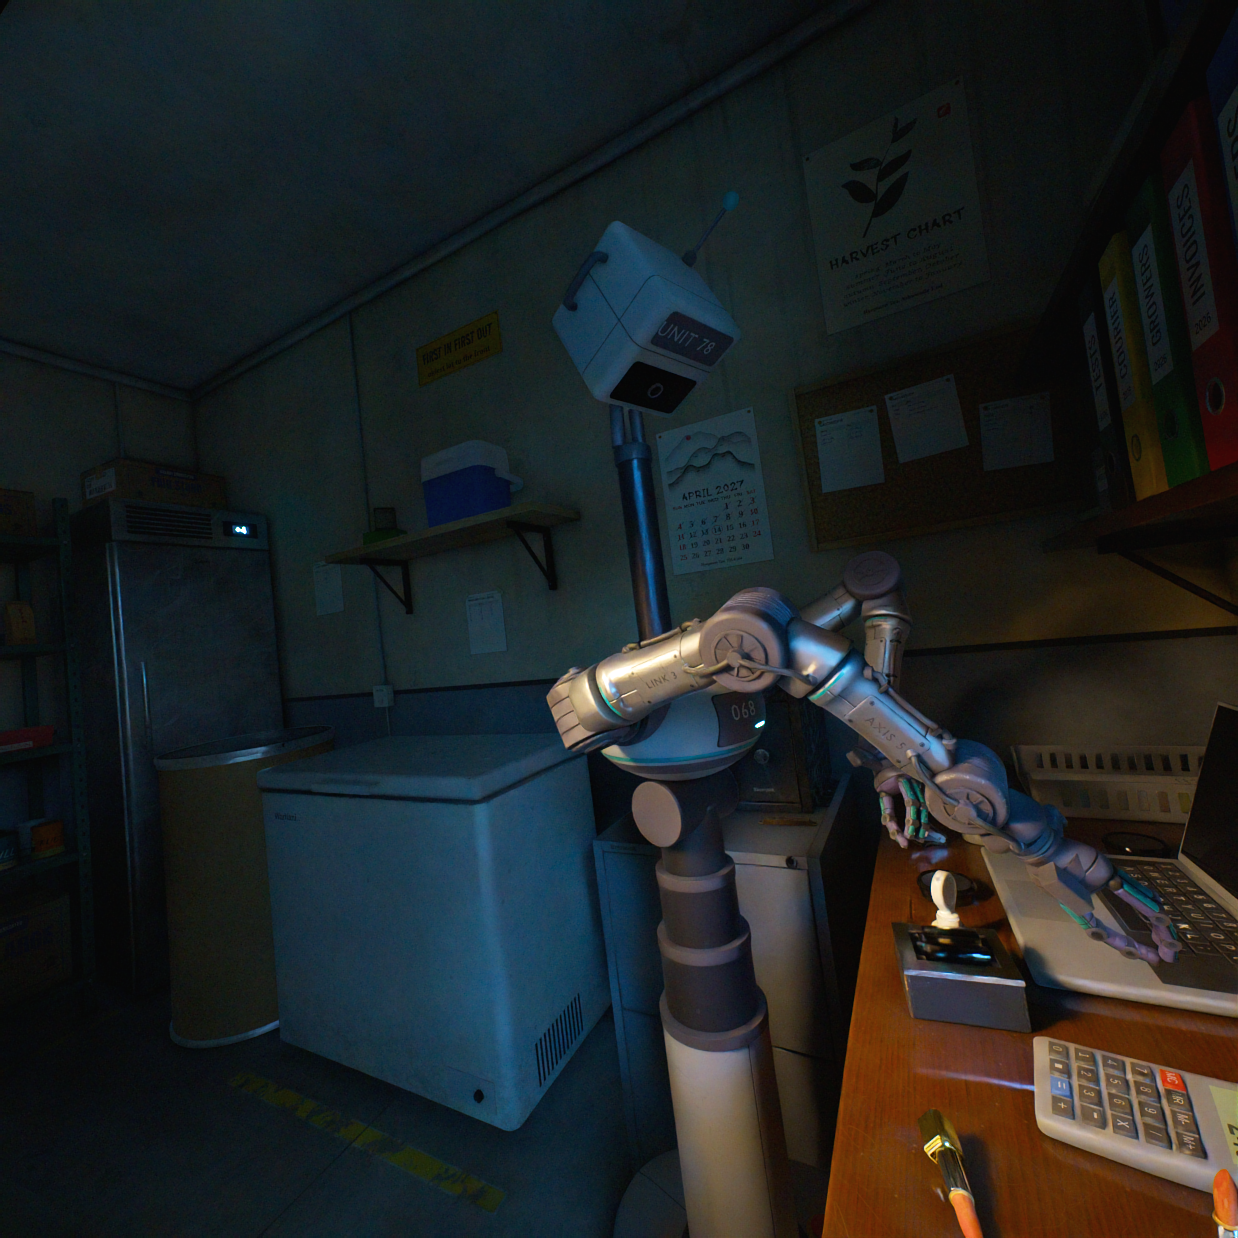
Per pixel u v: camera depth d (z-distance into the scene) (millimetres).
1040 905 710
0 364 2463
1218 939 618
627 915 1202
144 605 2239
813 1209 868
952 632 1394
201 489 2598
